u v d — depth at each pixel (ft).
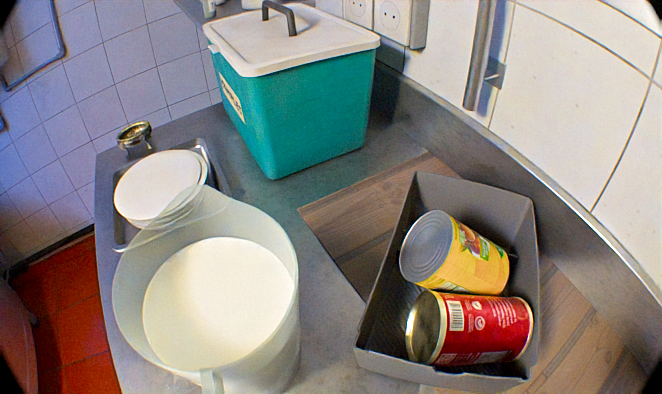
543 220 1.315
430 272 0.987
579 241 1.145
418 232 1.140
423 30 1.561
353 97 1.649
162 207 1.476
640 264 0.884
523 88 1.229
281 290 0.857
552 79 1.074
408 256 1.124
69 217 4.301
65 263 4.660
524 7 1.028
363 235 1.491
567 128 1.098
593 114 0.956
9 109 2.724
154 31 3.603
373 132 2.051
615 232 0.997
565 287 1.218
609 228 1.025
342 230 1.513
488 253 1.043
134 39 3.500
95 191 1.735
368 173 1.788
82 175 4.109
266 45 1.464
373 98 2.194
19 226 3.664
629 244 0.933
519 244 1.283
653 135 0.719
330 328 1.191
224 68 1.680
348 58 1.474
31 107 2.988
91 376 3.275
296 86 1.438
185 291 0.845
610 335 0.991
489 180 1.559
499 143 1.437
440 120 1.719
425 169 1.794
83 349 3.560
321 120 1.643
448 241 0.982
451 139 1.701
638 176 0.833
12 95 2.663
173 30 3.754
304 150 1.716
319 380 1.043
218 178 1.695
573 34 0.889
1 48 2.044
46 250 4.131
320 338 1.161
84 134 3.798
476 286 1.026
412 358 0.954
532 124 1.261
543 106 1.171
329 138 1.751
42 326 3.654
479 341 0.849
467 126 1.560
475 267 1.002
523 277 1.138
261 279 0.881
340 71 1.503
